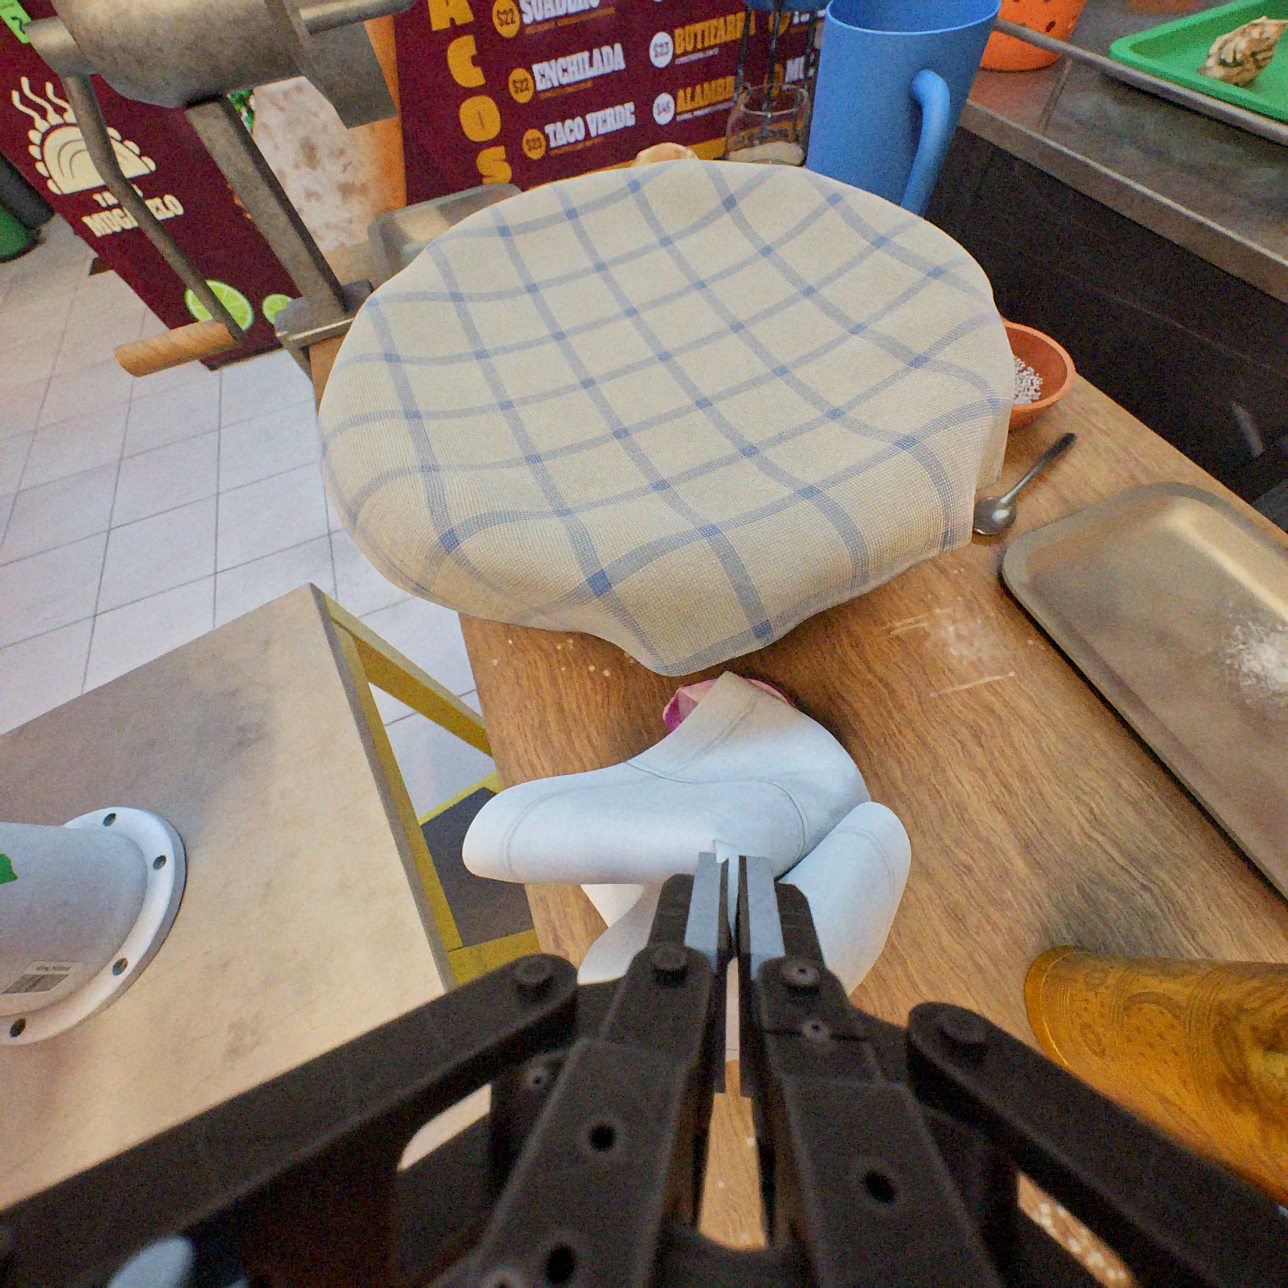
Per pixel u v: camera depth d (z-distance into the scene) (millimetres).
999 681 322
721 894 95
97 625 1465
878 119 360
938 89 319
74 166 1462
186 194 1588
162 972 304
